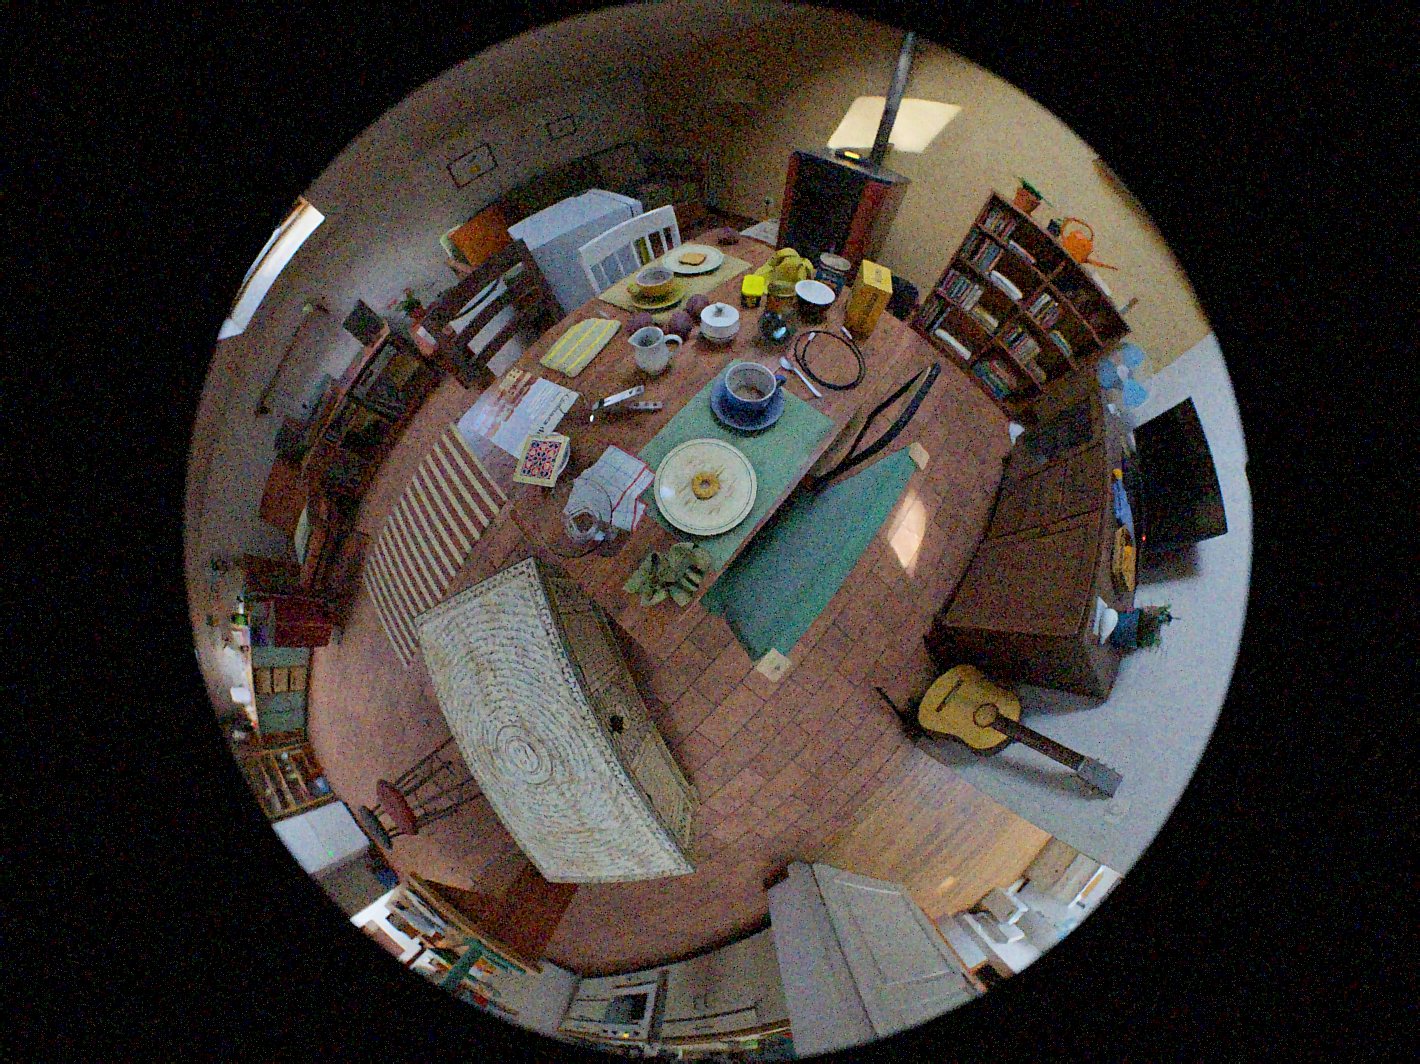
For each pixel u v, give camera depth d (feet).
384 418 4.175
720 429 1.963
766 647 1.217
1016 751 1.978
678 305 2.215
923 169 2.188
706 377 2.070
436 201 2.108
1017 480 3.570
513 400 2.050
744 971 1.529
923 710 3.223
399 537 4.319
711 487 1.826
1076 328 2.333
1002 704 2.318
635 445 1.965
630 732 2.916
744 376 1.910
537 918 1.229
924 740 3.566
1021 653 2.282
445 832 2.966
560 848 2.010
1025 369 3.658
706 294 2.266
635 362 2.106
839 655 4.010
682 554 1.710
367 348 3.003
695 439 1.886
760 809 3.518
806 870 3.028
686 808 2.951
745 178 4.609
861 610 4.131
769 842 3.363
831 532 1.531
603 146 3.610
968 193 2.037
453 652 2.463
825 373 2.087
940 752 3.093
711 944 2.574
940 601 4.133
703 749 3.749
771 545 2.719
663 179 4.771
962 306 3.885
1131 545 1.301
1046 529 2.432
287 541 2.516
